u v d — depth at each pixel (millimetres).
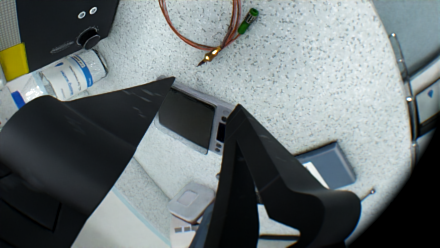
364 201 107
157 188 484
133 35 354
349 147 143
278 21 192
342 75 151
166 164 416
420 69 429
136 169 498
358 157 132
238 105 91
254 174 54
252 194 58
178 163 383
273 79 209
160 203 458
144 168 502
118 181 461
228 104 256
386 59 114
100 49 443
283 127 208
